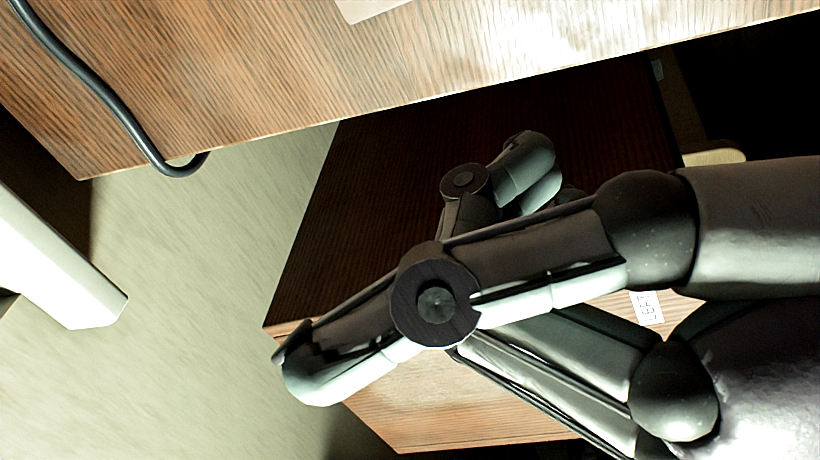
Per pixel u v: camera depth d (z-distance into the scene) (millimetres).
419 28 249
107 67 283
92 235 387
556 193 182
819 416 88
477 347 140
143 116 303
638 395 96
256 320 550
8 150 341
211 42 266
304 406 608
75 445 354
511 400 381
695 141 762
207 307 486
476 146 383
